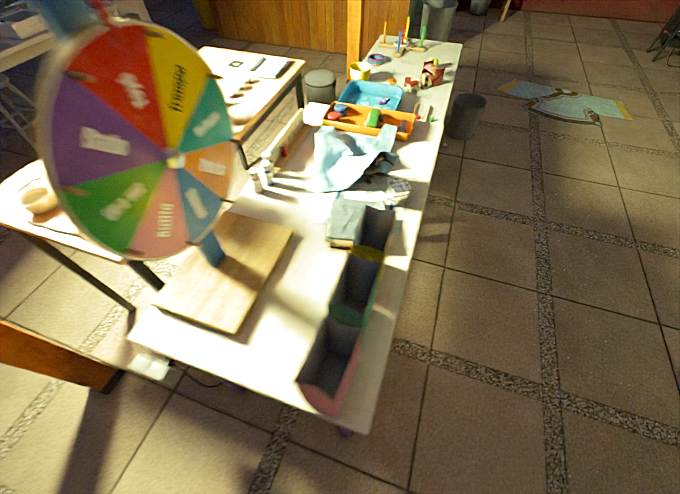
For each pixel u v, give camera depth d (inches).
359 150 42.91
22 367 37.64
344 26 124.04
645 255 67.23
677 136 93.59
